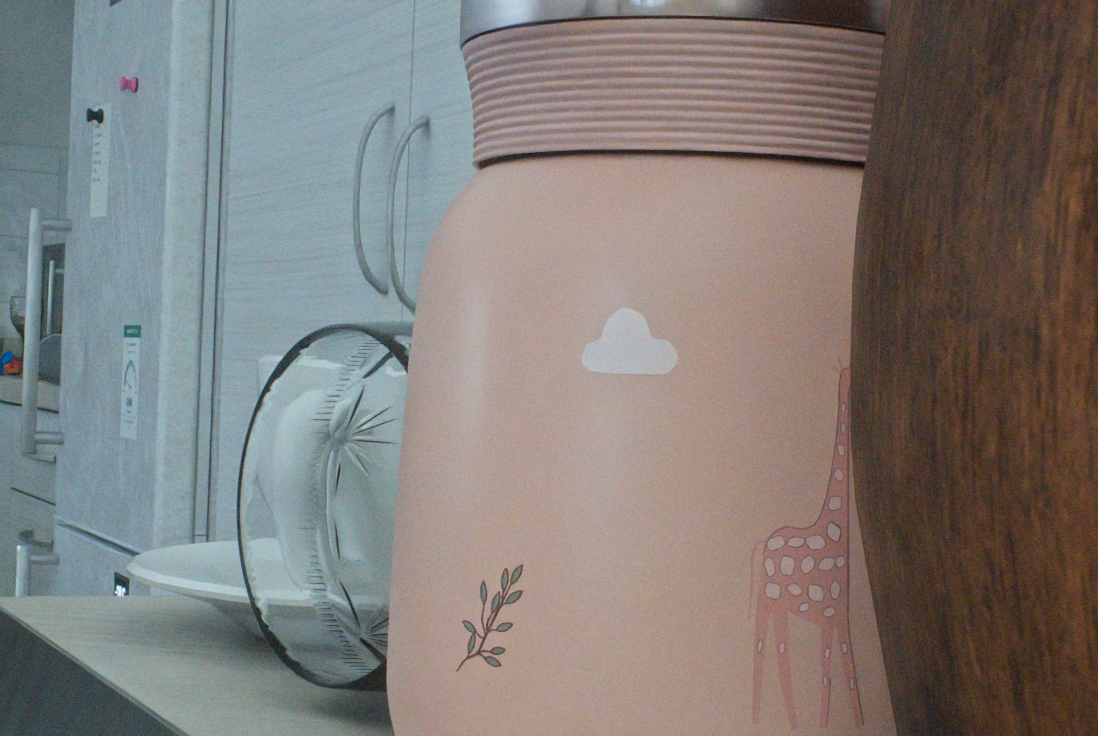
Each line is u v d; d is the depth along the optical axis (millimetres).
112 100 2755
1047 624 176
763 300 268
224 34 2509
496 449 277
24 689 455
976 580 183
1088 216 170
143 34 2609
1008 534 178
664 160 276
